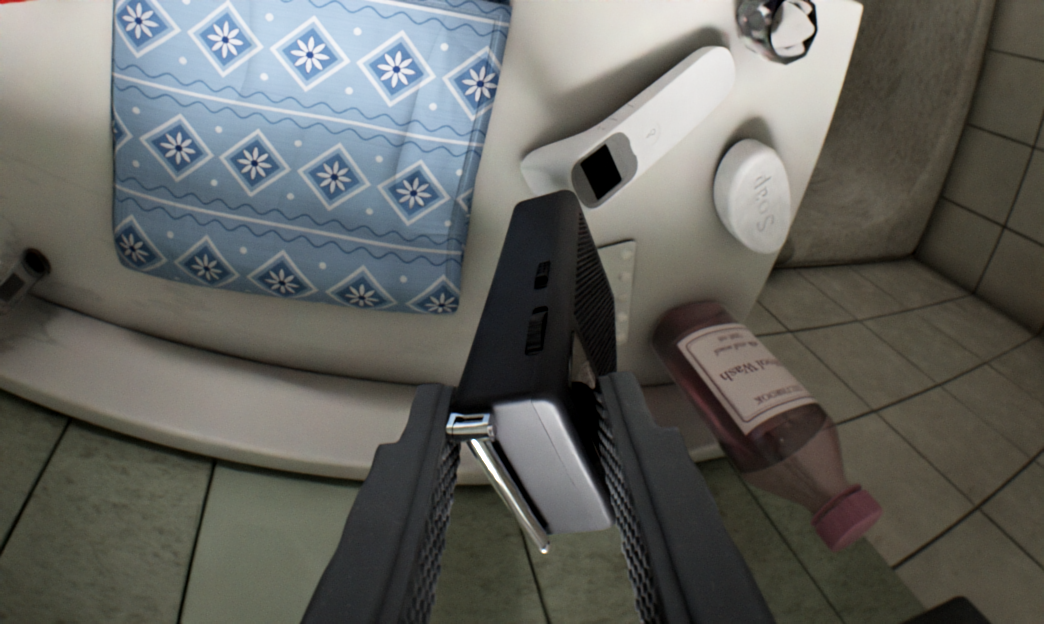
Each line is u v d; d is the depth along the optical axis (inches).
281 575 6.43
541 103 11.78
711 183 12.89
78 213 10.40
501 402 4.08
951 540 6.46
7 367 7.81
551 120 11.88
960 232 25.71
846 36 13.12
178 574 5.66
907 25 33.01
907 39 32.75
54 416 7.98
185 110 10.24
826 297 22.49
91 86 10.16
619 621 6.22
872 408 13.37
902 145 30.28
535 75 11.68
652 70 12.13
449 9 10.75
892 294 22.96
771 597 6.33
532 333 4.86
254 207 10.63
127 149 10.20
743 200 11.95
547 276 5.97
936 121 28.34
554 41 11.65
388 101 10.82
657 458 3.14
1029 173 21.78
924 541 6.78
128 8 9.81
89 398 8.21
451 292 10.75
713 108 11.44
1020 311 18.93
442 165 11.10
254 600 5.68
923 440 11.06
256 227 10.50
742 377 10.00
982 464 9.03
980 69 27.50
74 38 9.98
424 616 2.17
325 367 11.87
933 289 23.60
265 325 11.46
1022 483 7.45
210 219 10.33
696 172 12.75
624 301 12.76
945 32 29.45
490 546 8.17
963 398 12.97
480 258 12.07
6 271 10.20
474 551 7.98
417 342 12.15
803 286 23.64
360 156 10.94
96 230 10.52
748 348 11.06
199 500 7.58
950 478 8.90
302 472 8.95
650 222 12.72
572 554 8.10
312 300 10.69
